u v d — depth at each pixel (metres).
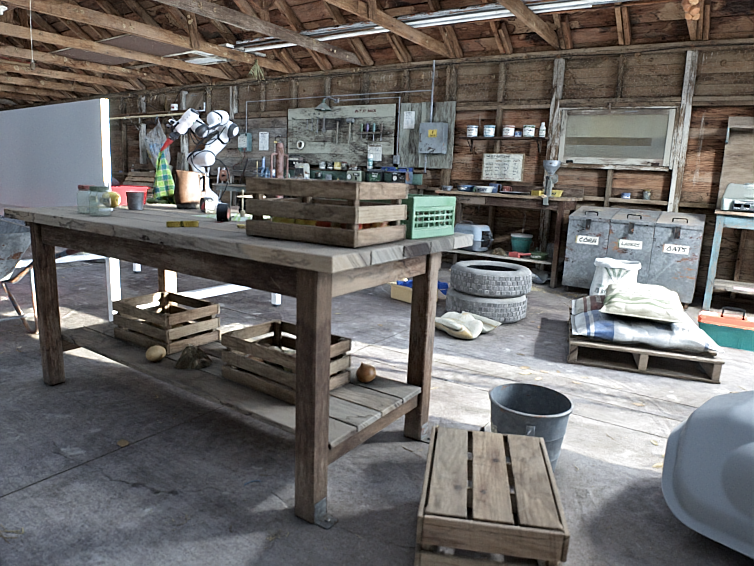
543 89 5.475
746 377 2.776
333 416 1.648
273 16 6.400
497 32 5.286
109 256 1.875
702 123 4.725
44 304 2.209
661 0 4.019
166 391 2.300
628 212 4.782
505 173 5.728
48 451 1.755
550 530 1.085
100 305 3.671
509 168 5.696
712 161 4.726
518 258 5.233
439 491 1.205
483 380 2.604
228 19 4.750
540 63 5.452
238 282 1.507
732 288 4.259
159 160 3.638
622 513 1.563
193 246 1.482
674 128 4.785
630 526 1.501
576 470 1.798
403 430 2.048
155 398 2.221
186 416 2.075
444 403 2.315
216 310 2.292
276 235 1.469
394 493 1.630
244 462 1.765
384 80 6.510
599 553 1.384
